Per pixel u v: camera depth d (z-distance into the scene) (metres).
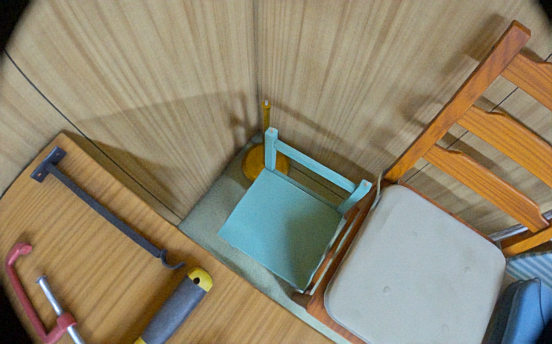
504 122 0.454
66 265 0.317
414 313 0.551
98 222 0.343
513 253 0.626
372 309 0.551
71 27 0.340
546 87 0.371
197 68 0.651
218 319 0.308
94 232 0.338
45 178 0.362
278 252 0.788
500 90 0.494
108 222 0.345
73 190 0.341
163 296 0.313
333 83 0.765
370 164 0.970
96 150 0.510
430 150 0.593
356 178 1.106
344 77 0.724
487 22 0.417
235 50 0.750
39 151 0.396
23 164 0.378
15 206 0.340
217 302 0.315
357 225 0.672
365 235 0.620
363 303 0.555
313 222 0.832
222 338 0.299
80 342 0.270
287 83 0.885
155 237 0.342
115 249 0.331
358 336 0.546
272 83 0.933
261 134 1.274
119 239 0.337
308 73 0.792
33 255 0.316
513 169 0.612
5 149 0.336
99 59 0.411
